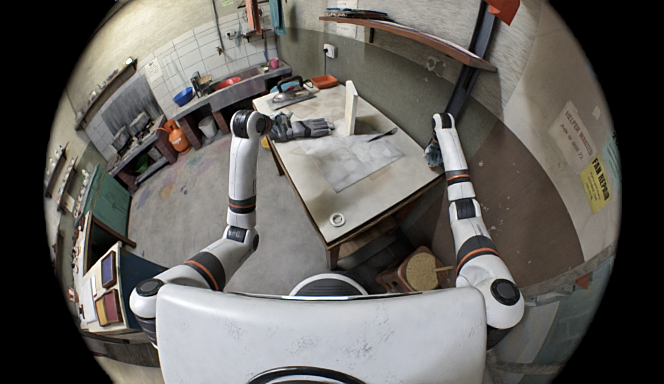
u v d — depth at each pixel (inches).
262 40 66.26
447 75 18.61
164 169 68.82
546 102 7.24
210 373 2.21
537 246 13.21
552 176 9.65
